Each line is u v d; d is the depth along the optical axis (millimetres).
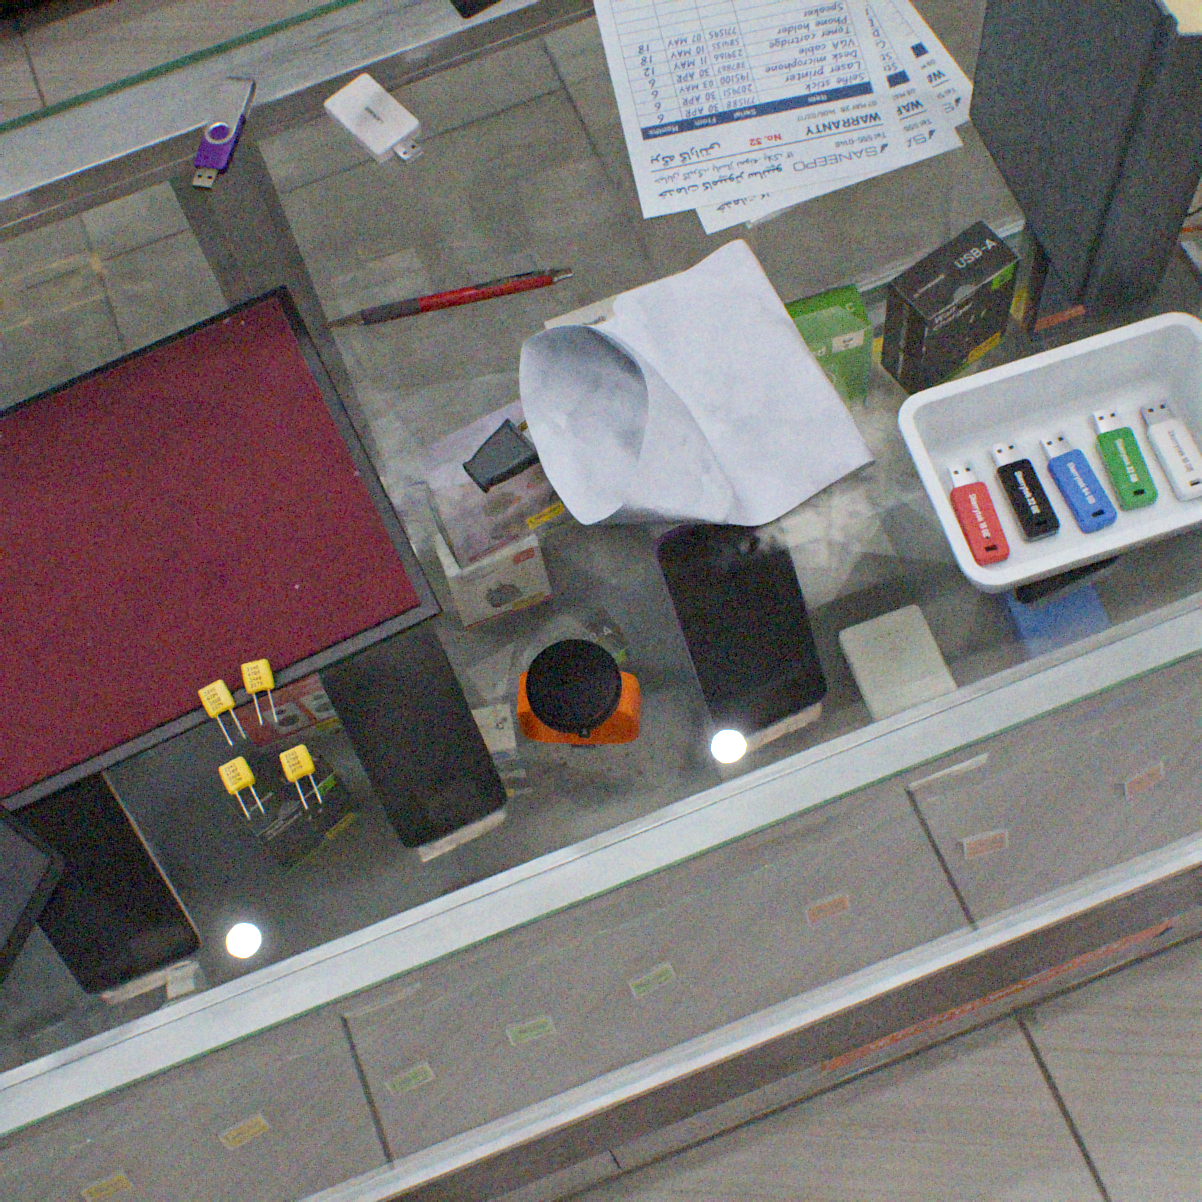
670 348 967
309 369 987
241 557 945
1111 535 862
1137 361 921
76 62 2341
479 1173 1373
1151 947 1758
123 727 913
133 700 919
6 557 959
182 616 935
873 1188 1704
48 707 922
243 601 935
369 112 1049
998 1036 1747
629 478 946
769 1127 1735
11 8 2372
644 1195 1721
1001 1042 1745
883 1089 1739
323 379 987
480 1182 1406
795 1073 1631
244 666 909
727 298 962
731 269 971
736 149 1020
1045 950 1441
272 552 945
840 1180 1710
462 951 868
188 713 916
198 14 2353
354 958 871
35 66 2345
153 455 975
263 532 950
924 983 1372
